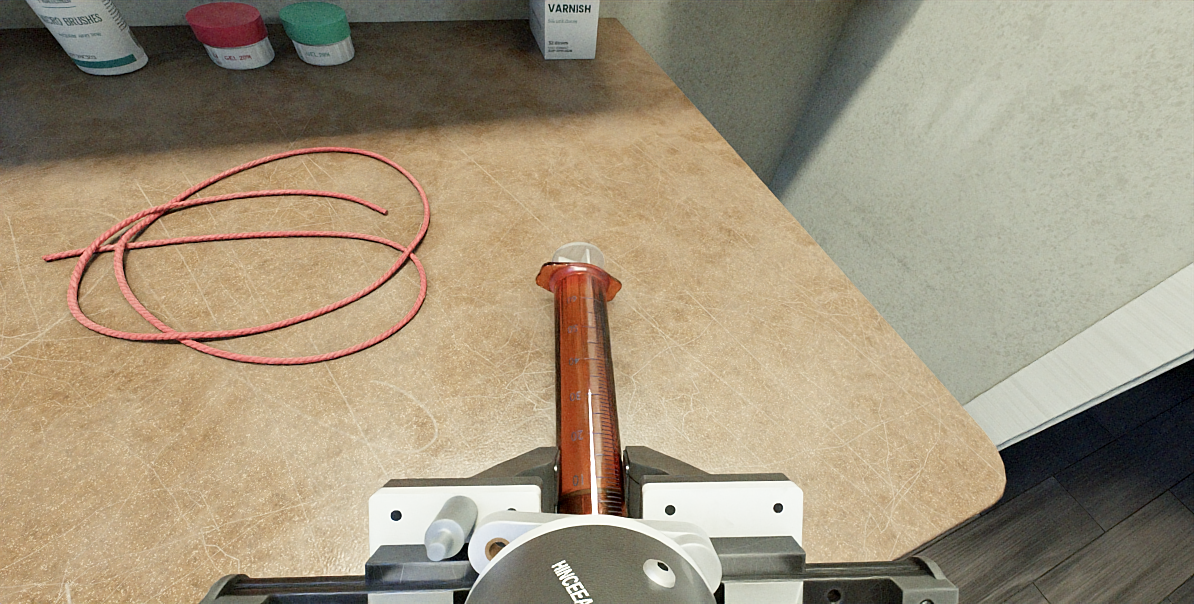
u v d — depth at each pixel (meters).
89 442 0.189
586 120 0.390
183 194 0.275
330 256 0.264
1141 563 1.120
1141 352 0.447
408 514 0.115
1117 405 1.419
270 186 0.293
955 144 0.569
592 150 0.363
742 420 0.234
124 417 0.196
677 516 0.119
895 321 0.704
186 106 0.332
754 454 0.223
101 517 0.173
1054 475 1.240
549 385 0.232
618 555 0.081
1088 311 0.486
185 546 0.171
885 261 0.696
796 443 0.230
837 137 0.725
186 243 0.257
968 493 0.225
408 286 0.258
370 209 0.292
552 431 0.217
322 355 0.222
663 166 0.363
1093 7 0.431
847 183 0.727
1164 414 1.421
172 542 0.172
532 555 0.084
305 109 0.348
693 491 0.119
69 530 0.170
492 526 0.098
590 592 0.070
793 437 0.231
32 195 0.264
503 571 0.084
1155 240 0.428
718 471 0.215
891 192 0.662
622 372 0.242
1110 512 1.193
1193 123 0.392
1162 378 1.515
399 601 0.103
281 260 0.258
